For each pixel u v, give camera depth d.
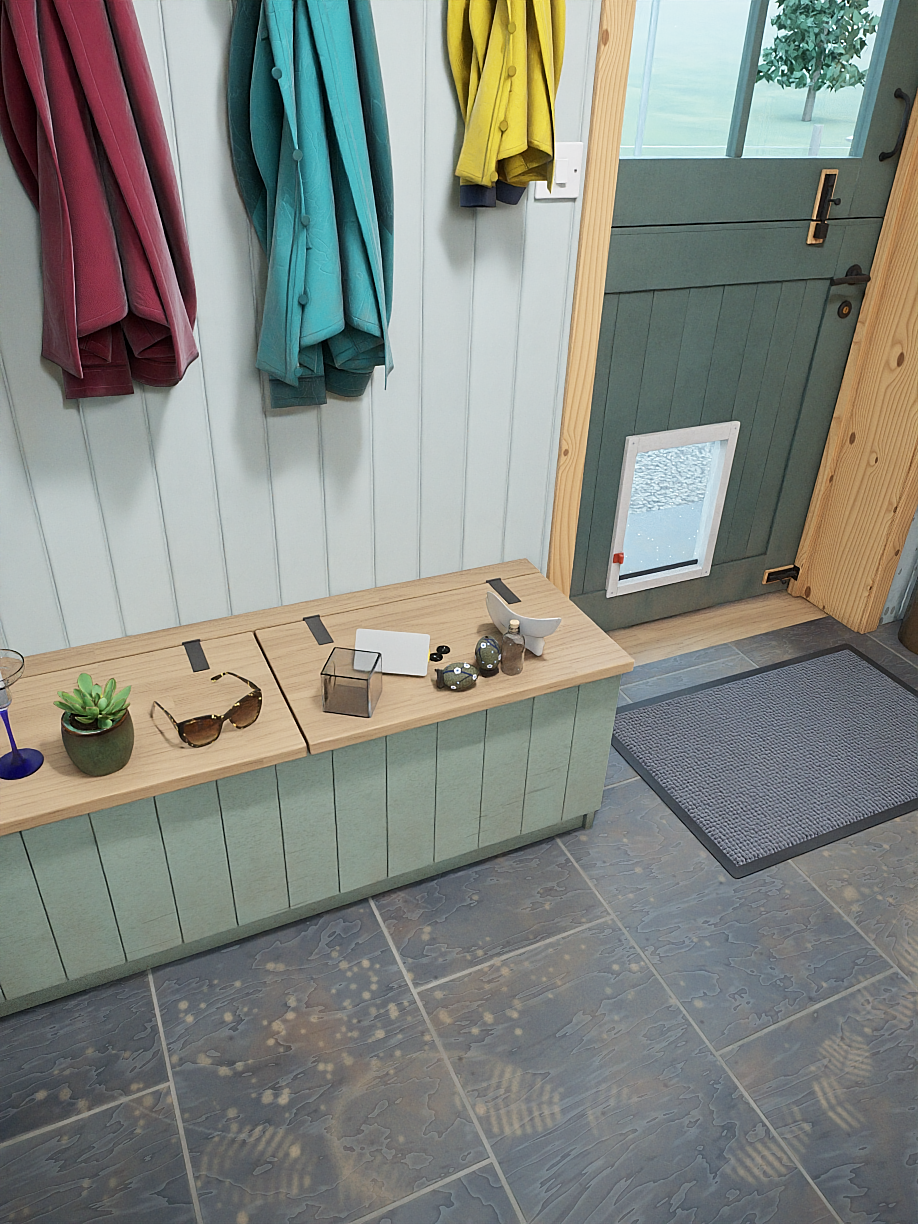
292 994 1.519
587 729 1.678
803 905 1.715
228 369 1.446
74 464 1.418
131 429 1.428
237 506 1.571
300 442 1.561
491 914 1.675
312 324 1.281
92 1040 1.436
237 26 1.174
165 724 1.396
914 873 1.793
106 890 1.385
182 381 1.425
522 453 1.769
